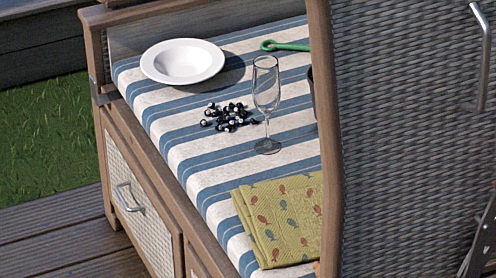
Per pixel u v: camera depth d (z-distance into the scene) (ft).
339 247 6.956
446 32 6.480
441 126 6.805
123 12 10.129
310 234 8.421
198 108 9.725
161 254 9.766
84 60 13.237
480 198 7.218
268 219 8.547
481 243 7.260
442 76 6.624
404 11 6.300
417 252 7.238
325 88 6.353
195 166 9.148
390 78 6.488
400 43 6.395
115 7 10.194
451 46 6.542
